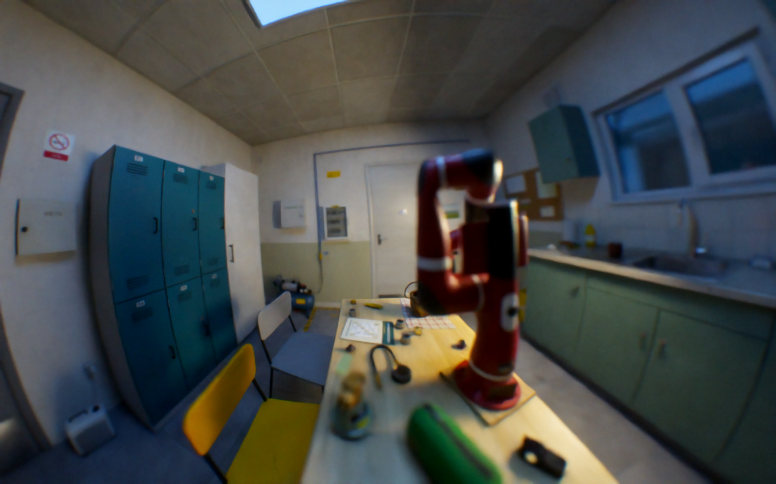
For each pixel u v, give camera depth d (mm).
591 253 525
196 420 260
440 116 1944
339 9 765
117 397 541
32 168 393
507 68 970
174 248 926
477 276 394
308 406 526
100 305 591
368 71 1303
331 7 753
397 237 2092
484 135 1839
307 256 2375
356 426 269
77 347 467
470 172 359
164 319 760
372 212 2190
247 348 566
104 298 567
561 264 652
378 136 2246
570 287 562
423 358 489
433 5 658
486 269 361
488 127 1784
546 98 879
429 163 440
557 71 700
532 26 546
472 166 351
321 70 1298
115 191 607
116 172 611
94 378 462
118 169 620
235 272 1510
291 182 2522
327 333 1636
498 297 313
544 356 621
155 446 386
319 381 665
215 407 332
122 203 640
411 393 359
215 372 1010
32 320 307
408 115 1992
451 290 388
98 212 617
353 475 172
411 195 2084
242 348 543
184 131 1475
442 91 1463
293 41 994
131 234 674
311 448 240
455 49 941
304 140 2523
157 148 1196
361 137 2307
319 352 887
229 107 1678
